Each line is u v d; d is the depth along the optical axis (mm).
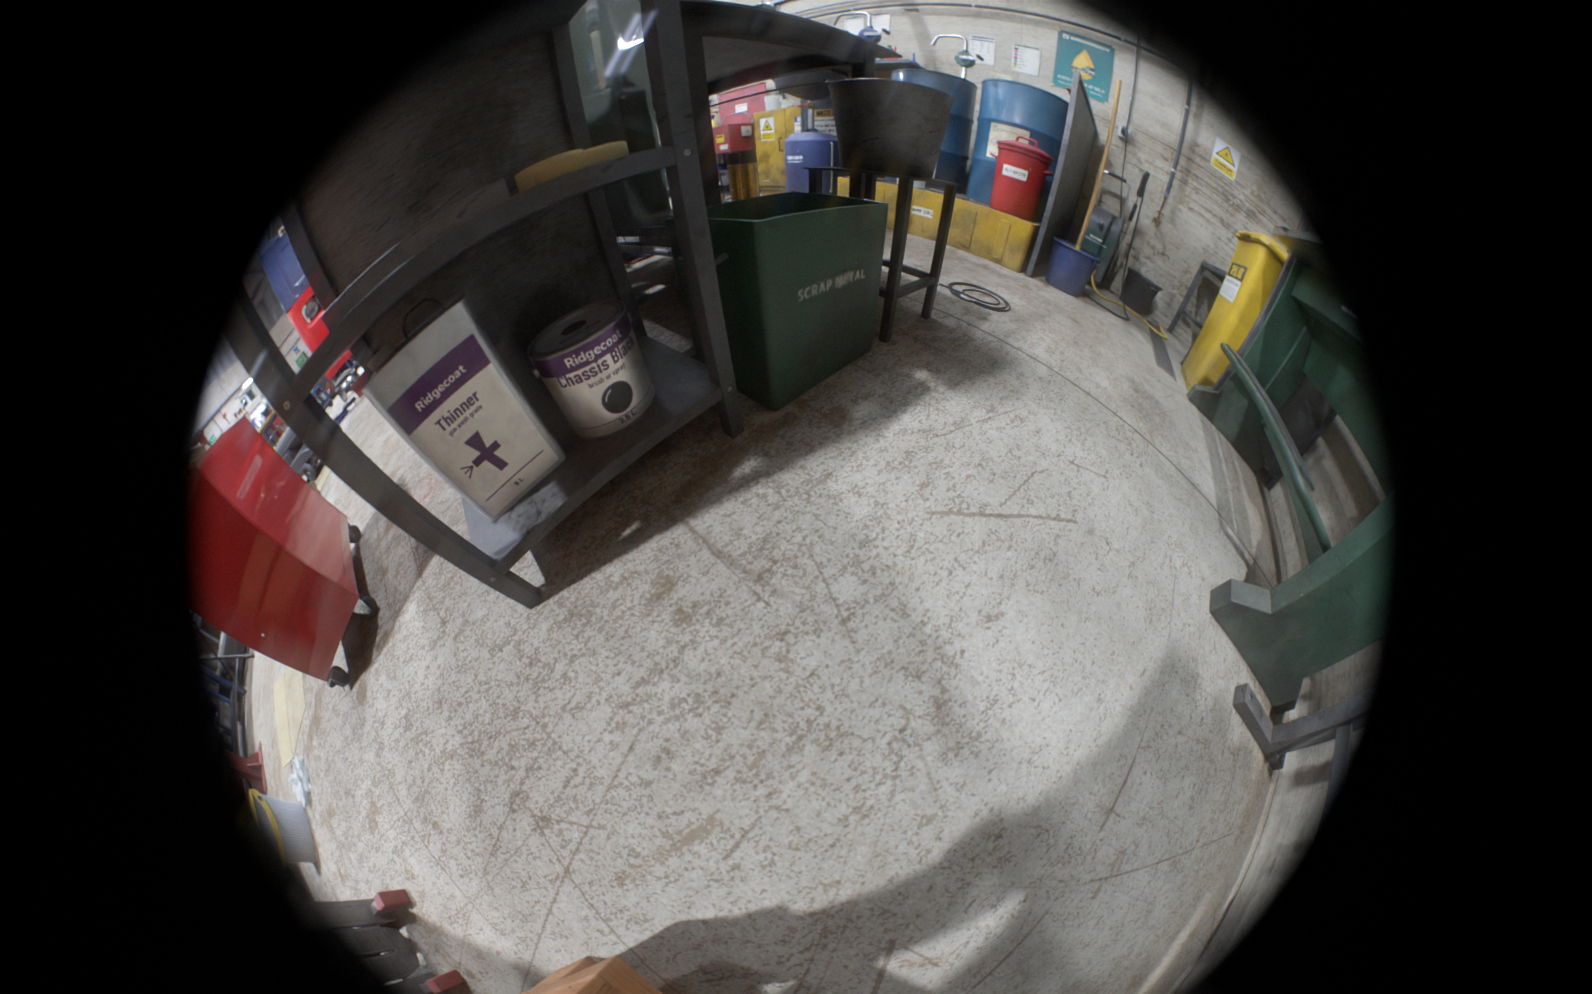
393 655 397
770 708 394
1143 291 1142
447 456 293
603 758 356
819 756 362
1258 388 290
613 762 354
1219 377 600
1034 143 748
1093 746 321
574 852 281
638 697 400
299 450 719
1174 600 409
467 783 305
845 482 558
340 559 372
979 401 665
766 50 321
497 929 167
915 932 226
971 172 1185
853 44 271
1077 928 163
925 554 489
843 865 289
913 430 617
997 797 313
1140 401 721
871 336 712
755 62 404
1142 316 1286
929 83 742
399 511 216
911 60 867
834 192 1730
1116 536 487
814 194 514
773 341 512
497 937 156
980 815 304
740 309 489
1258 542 438
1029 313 957
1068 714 353
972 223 1202
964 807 313
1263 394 272
